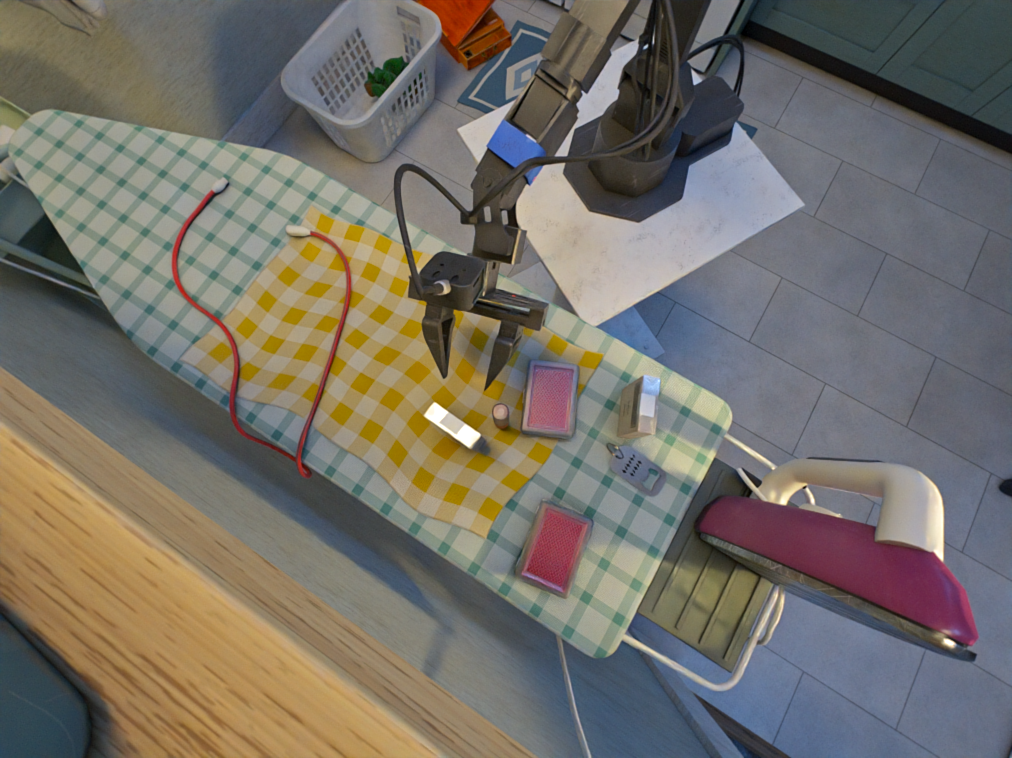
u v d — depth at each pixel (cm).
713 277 155.9
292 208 63.1
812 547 36.7
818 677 127.7
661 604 52.3
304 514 69.9
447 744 8.8
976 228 158.4
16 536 9.5
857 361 148.3
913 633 27.7
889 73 158.1
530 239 67.2
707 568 52.9
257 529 56.0
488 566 52.0
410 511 53.6
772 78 174.3
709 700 126.8
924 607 28.1
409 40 164.4
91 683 8.8
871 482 37.5
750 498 50.1
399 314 59.2
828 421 144.0
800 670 128.2
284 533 59.5
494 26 174.4
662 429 55.3
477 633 66.3
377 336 58.5
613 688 79.1
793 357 149.0
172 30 126.2
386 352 58.0
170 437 67.1
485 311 42.7
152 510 10.4
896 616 28.8
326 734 8.5
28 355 64.5
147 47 123.2
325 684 8.7
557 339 58.0
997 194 161.3
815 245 158.0
